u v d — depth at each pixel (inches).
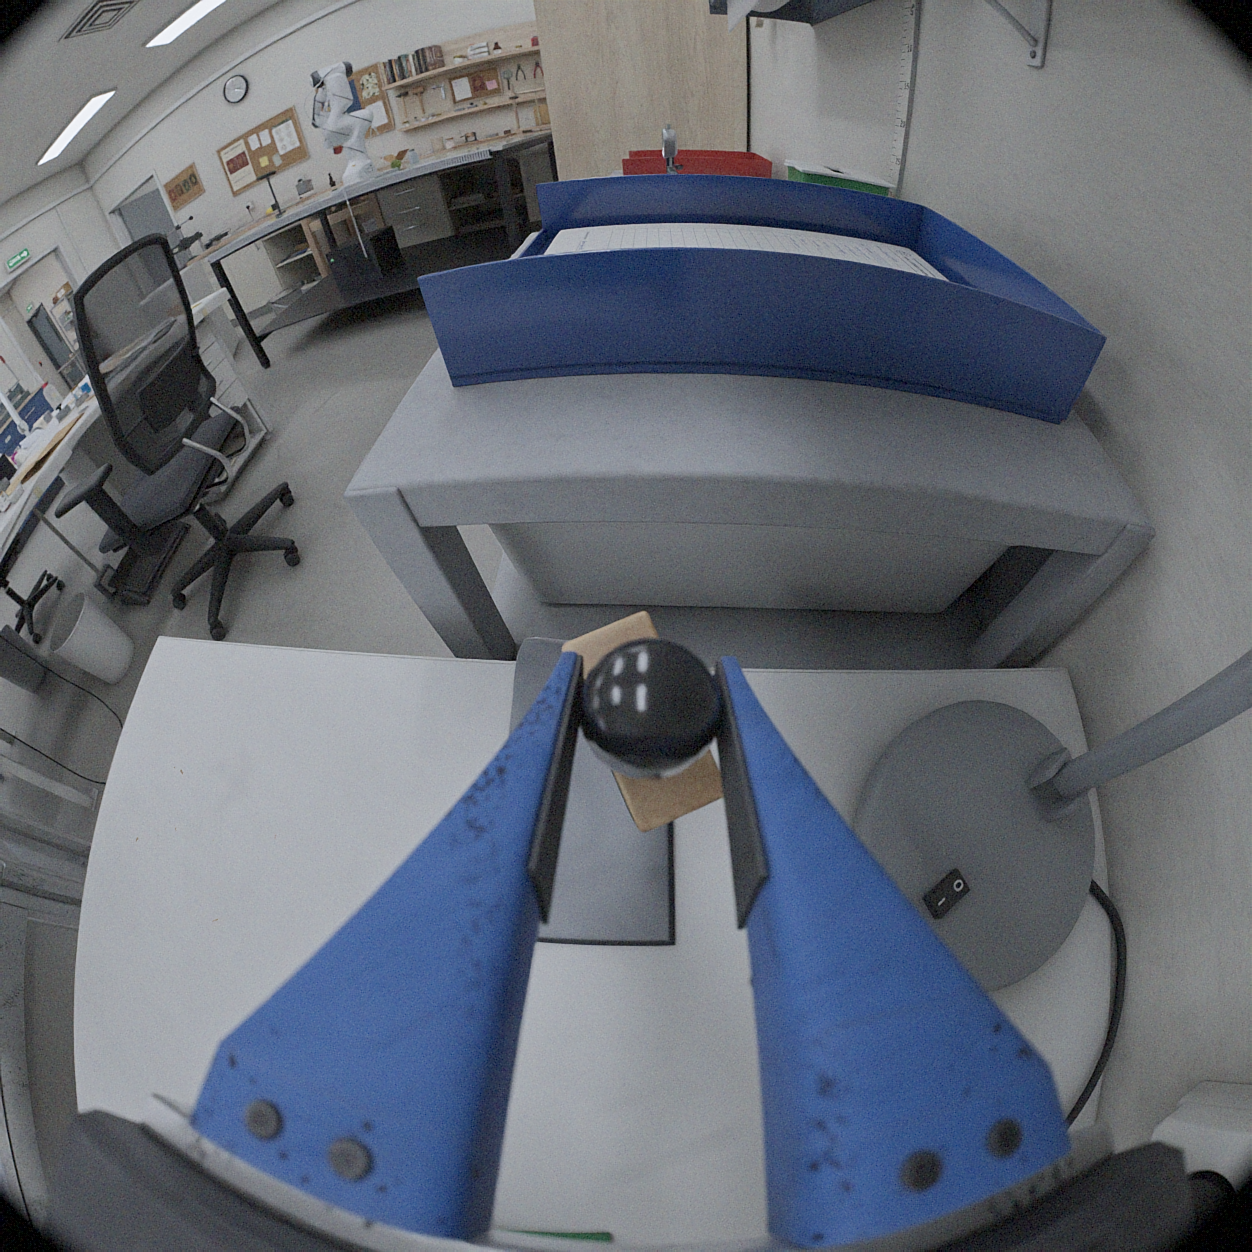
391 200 98.33
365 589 50.12
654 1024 6.41
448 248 96.85
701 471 6.78
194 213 99.71
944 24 5.52
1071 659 9.11
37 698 46.42
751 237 11.10
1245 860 2.78
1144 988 4.00
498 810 2.61
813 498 6.87
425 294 6.92
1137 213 3.81
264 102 71.15
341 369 82.66
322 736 9.66
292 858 8.17
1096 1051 4.03
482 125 97.03
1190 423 4.55
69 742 41.57
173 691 10.58
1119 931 5.26
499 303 7.14
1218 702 2.95
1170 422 5.11
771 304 6.80
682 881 7.76
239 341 115.81
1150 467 5.97
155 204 102.36
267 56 55.65
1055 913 5.58
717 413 7.49
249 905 7.54
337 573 51.87
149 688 10.71
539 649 10.40
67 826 34.58
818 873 2.18
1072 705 8.37
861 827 7.44
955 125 8.47
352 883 7.93
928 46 7.06
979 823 6.75
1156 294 4.36
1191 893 3.83
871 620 13.22
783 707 9.31
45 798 36.46
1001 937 5.63
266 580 52.77
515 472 7.08
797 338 7.27
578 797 8.67
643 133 40.86
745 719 3.40
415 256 97.68
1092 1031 4.35
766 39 23.28
